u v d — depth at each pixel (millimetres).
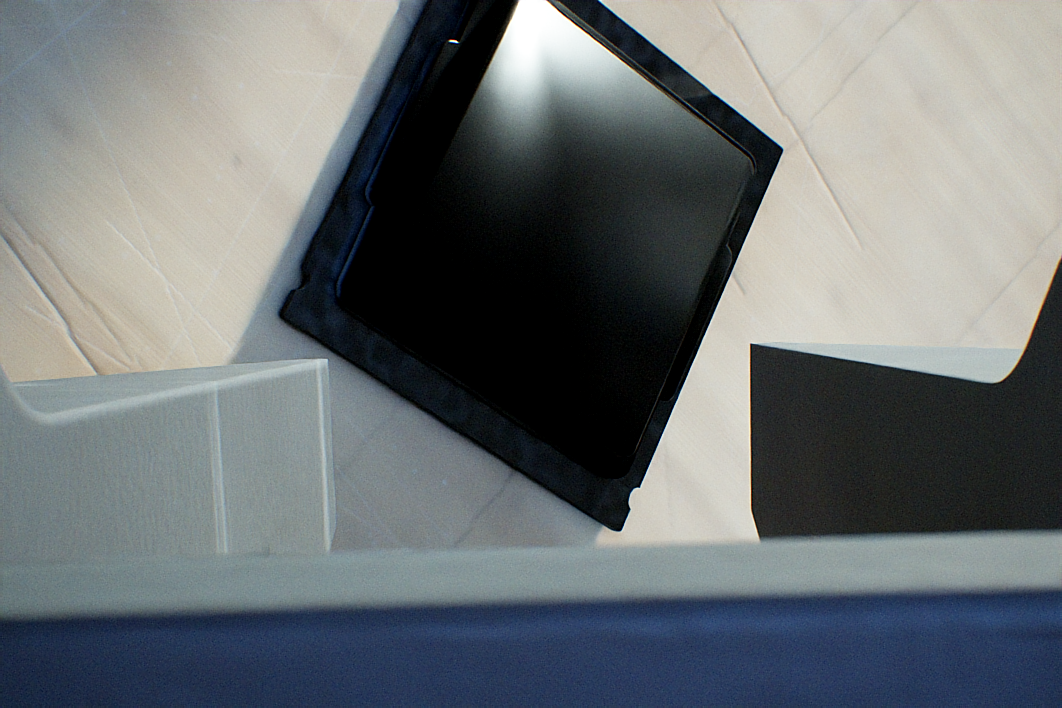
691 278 223
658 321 221
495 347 211
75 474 104
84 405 108
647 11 226
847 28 239
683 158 222
